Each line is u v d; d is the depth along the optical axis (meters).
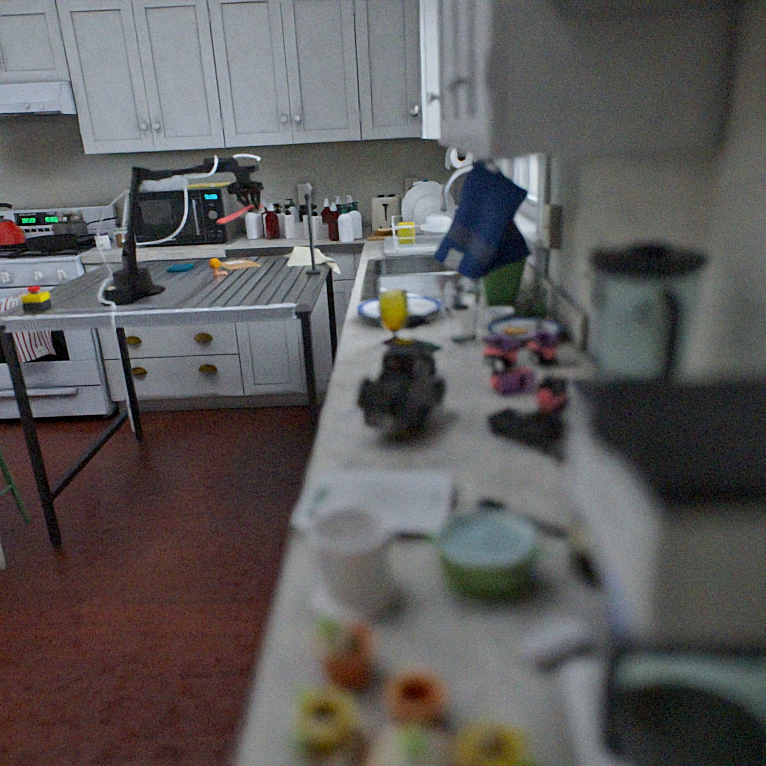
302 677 0.741
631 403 0.532
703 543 0.418
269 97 3.644
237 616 2.273
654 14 0.920
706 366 1.053
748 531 0.414
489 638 0.781
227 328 3.779
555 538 0.960
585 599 0.836
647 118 0.962
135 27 3.544
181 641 2.175
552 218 1.934
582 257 1.731
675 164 1.138
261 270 2.974
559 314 1.922
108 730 1.865
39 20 3.546
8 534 2.836
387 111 3.656
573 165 1.783
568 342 1.799
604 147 0.976
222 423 3.814
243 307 2.359
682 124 0.964
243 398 4.002
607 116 0.962
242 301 2.473
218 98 3.644
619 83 0.948
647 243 0.899
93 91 3.652
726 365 0.988
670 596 0.434
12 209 4.174
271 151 4.033
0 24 3.556
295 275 2.830
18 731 1.881
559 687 0.710
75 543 2.744
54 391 3.819
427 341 1.786
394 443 1.277
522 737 0.626
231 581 2.453
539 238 2.099
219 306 2.378
